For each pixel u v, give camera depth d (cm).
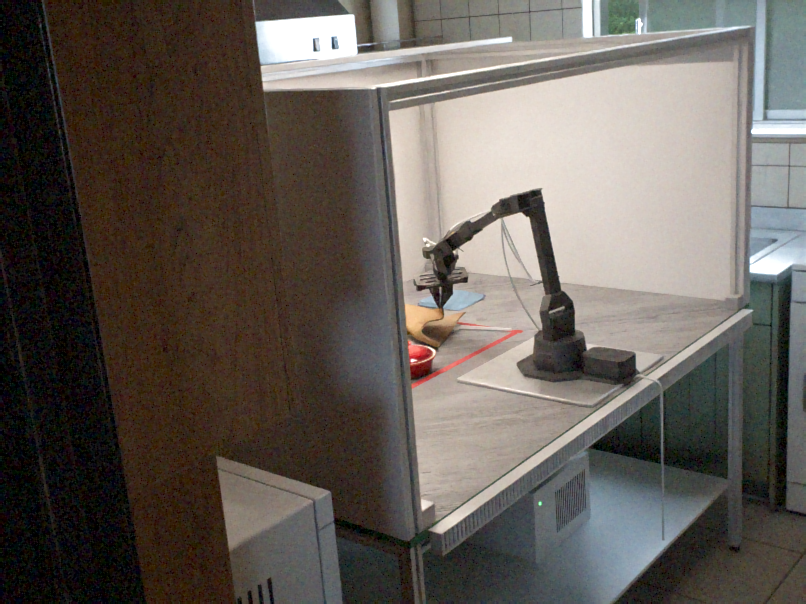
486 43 307.8
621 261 314.9
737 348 294.0
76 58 88.8
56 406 77.2
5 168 71.9
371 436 173.8
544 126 319.4
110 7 90.9
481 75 176.6
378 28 414.2
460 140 341.2
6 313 74.0
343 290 168.7
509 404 232.2
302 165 167.0
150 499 100.6
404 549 179.6
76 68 88.9
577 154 314.7
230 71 102.3
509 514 273.5
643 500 301.7
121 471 84.8
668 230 302.3
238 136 104.0
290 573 123.6
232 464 138.1
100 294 93.4
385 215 160.4
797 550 310.8
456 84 172.7
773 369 320.6
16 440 76.3
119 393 96.3
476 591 261.5
